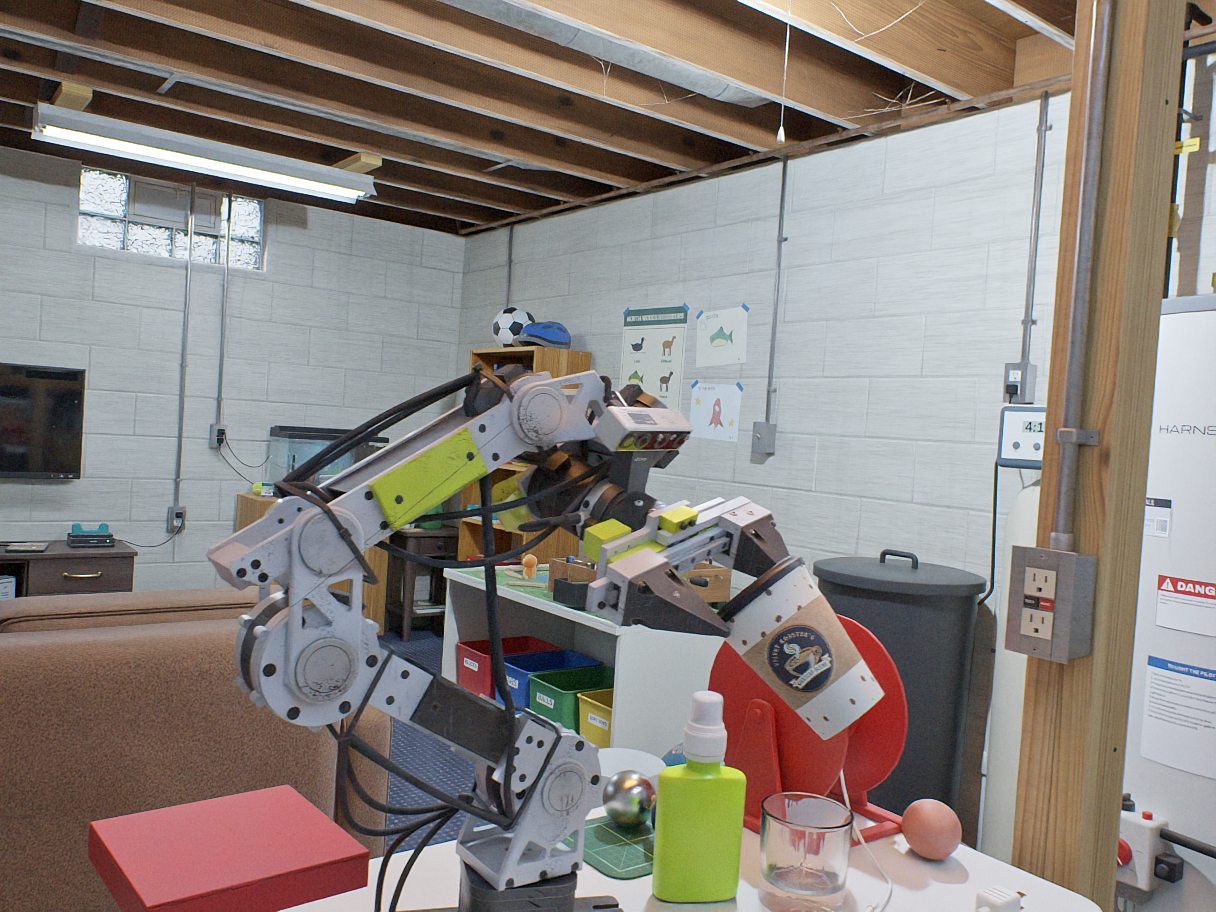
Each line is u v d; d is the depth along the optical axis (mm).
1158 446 1909
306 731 1851
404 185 4396
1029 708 1075
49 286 4271
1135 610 1068
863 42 2547
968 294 2943
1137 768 1916
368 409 5199
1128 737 1942
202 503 4714
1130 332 1022
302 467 700
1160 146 1037
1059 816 1044
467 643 4067
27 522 4278
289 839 753
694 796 889
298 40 2870
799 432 3461
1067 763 1039
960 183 2980
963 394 2944
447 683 704
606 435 720
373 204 5268
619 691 3116
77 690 1609
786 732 1075
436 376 5427
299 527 631
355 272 5107
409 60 3082
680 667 3269
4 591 3962
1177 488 1866
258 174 3887
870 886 955
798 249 3493
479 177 4168
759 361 3628
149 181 4546
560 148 3925
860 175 3284
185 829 758
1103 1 1015
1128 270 1012
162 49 3021
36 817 1586
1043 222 2761
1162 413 1905
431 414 5422
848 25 2507
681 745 3037
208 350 4688
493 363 4817
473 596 4103
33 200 4217
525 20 2616
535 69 2893
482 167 4173
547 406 731
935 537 3004
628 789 1036
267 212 4829
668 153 3742
